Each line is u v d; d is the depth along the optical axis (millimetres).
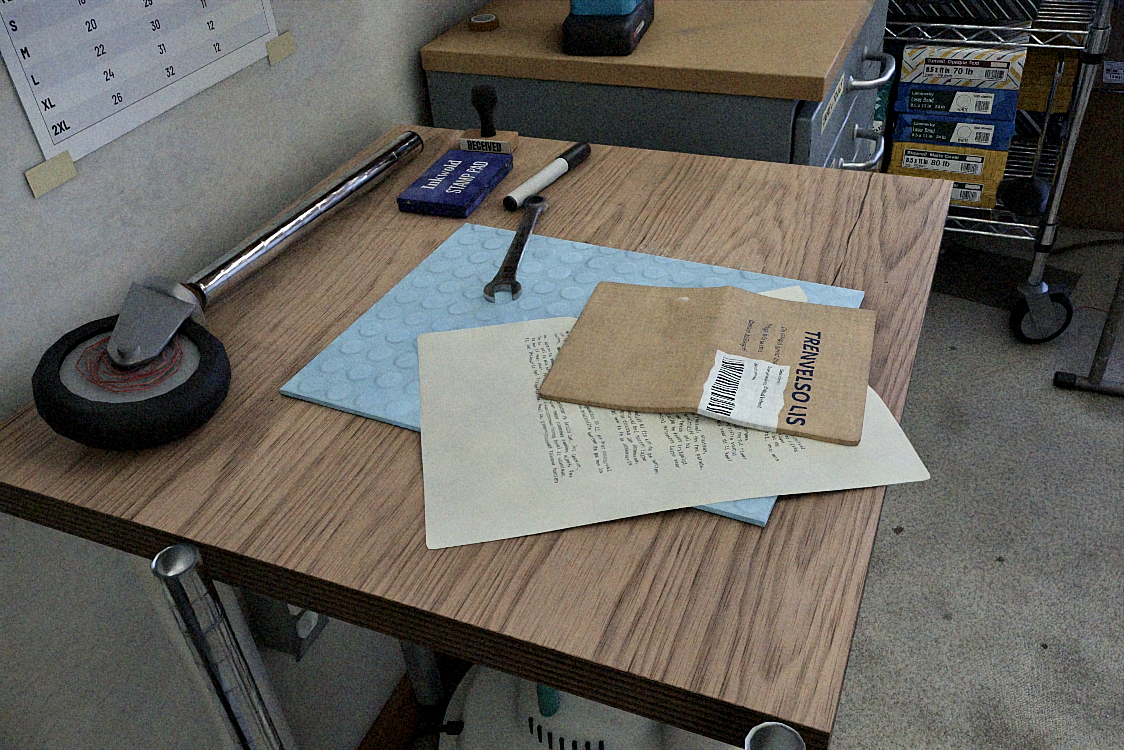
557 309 735
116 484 616
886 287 735
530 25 1125
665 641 489
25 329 708
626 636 493
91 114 724
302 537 567
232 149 871
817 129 1005
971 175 1926
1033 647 1454
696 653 482
